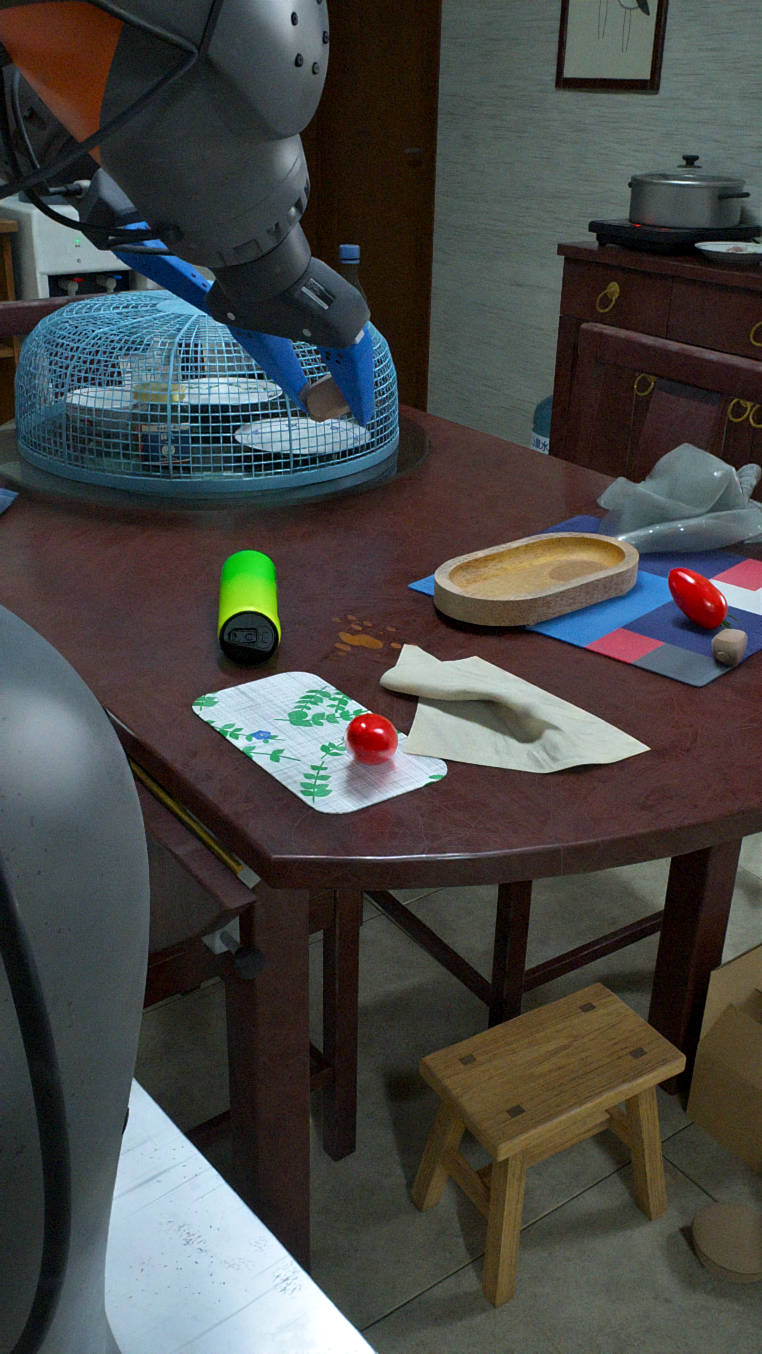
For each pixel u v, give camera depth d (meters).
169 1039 1.786
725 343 2.889
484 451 1.804
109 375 1.859
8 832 0.300
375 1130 1.641
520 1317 1.399
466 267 4.212
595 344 1.840
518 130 3.864
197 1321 0.613
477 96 3.975
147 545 1.422
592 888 2.139
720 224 3.070
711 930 1.594
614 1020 1.488
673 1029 1.660
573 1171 1.586
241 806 0.924
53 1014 0.325
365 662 1.153
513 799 0.941
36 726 0.314
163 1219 0.666
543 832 0.901
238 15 0.575
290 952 1.156
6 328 1.915
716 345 2.911
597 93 3.576
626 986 1.910
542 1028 1.473
